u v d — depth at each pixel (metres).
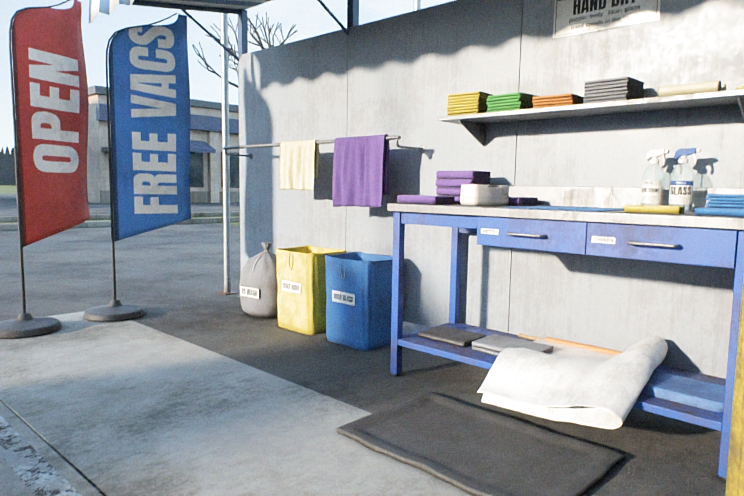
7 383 2.784
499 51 3.090
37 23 3.738
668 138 2.548
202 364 3.120
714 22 2.399
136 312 4.163
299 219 4.347
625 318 2.729
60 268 6.499
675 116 2.523
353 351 3.413
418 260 3.575
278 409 2.510
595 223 2.190
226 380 2.871
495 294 3.210
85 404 2.535
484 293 3.259
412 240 3.597
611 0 2.671
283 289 3.902
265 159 4.588
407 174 3.588
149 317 4.194
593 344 2.844
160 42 4.235
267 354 3.323
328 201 4.109
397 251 2.902
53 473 1.932
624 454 2.142
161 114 4.296
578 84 2.807
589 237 2.209
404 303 3.678
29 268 6.461
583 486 1.865
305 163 3.867
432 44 3.390
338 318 3.550
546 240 2.331
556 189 2.884
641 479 1.959
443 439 2.212
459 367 3.143
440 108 3.381
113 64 4.067
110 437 2.210
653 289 2.634
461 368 3.126
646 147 2.613
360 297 3.403
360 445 2.174
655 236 2.045
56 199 3.939
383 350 3.444
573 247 2.255
